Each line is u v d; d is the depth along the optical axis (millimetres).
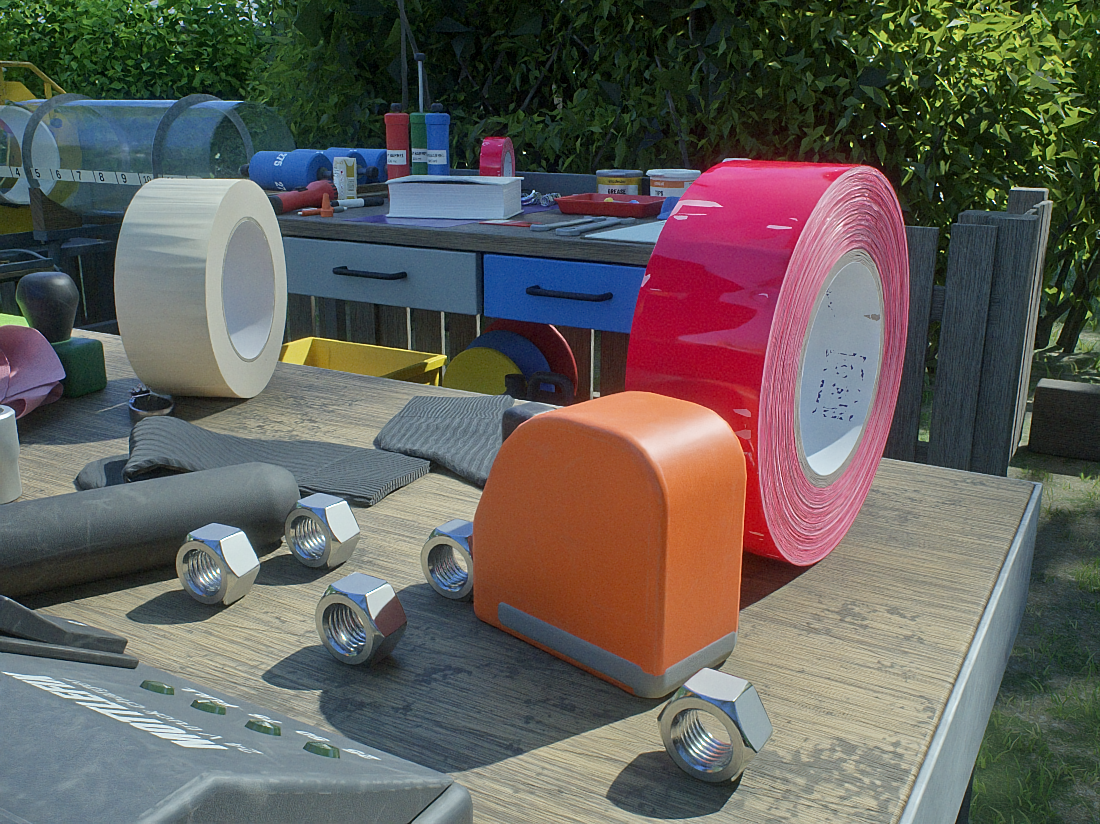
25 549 353
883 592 374
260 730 231
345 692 309
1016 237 2185
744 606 363
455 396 618
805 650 335
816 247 345
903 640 341
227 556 354
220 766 182
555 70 4757
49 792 170
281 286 653
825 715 299
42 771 176
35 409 588
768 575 387
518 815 257
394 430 537
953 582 383
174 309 547
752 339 328
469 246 1900
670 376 345
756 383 328
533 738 288
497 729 292
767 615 357
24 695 198
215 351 558
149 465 441
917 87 3301
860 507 428
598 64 4478
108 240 3406
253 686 312
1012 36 3517
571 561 313
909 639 342
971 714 346
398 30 4398
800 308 343
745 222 345
